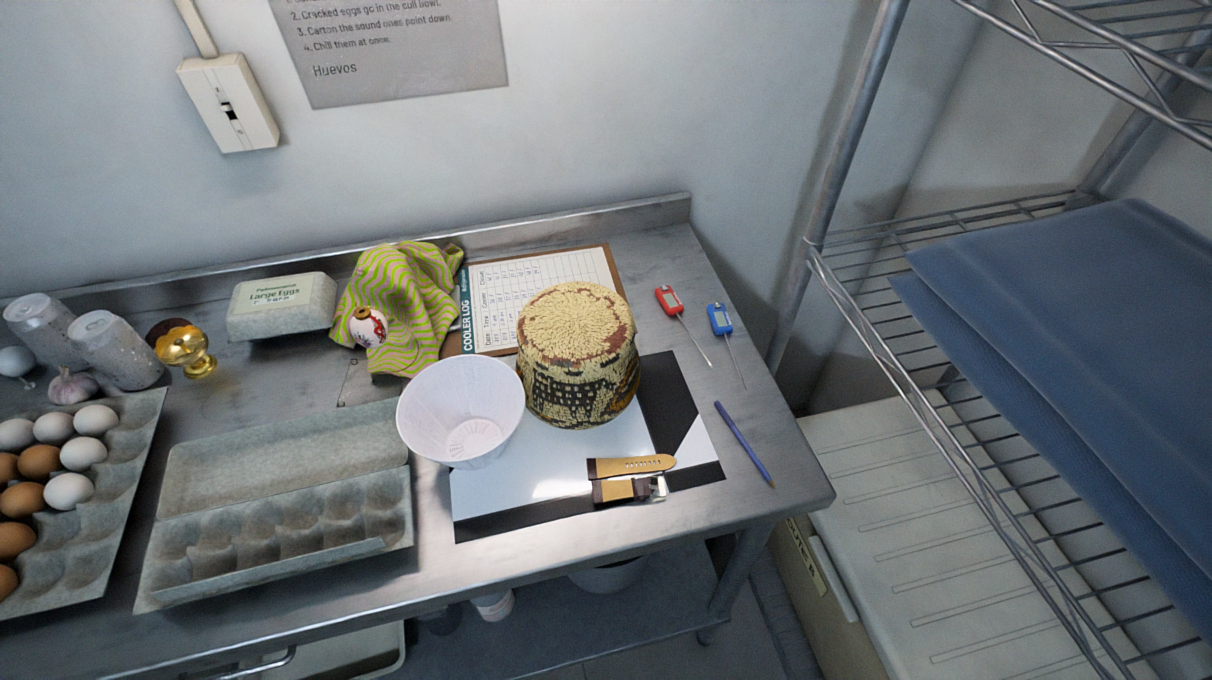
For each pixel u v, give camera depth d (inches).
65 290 36.18
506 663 46.62
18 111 29.43
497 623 48.59
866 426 43.22
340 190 36.87
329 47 30.66
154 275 37.03
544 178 39.86
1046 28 35.05
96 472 29.22
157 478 30.19
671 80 36.78
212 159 33.52
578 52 34.06
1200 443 18.35
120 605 26.06
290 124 33.13
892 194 49.35
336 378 34.38
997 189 40.53
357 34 30.53
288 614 25.75
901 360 54.21
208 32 28.78
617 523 28.36
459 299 38.02
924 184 47.20
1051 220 26.09
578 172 40.16
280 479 29.92
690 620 48.61
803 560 43.26
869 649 35.71
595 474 29.87
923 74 41.07
